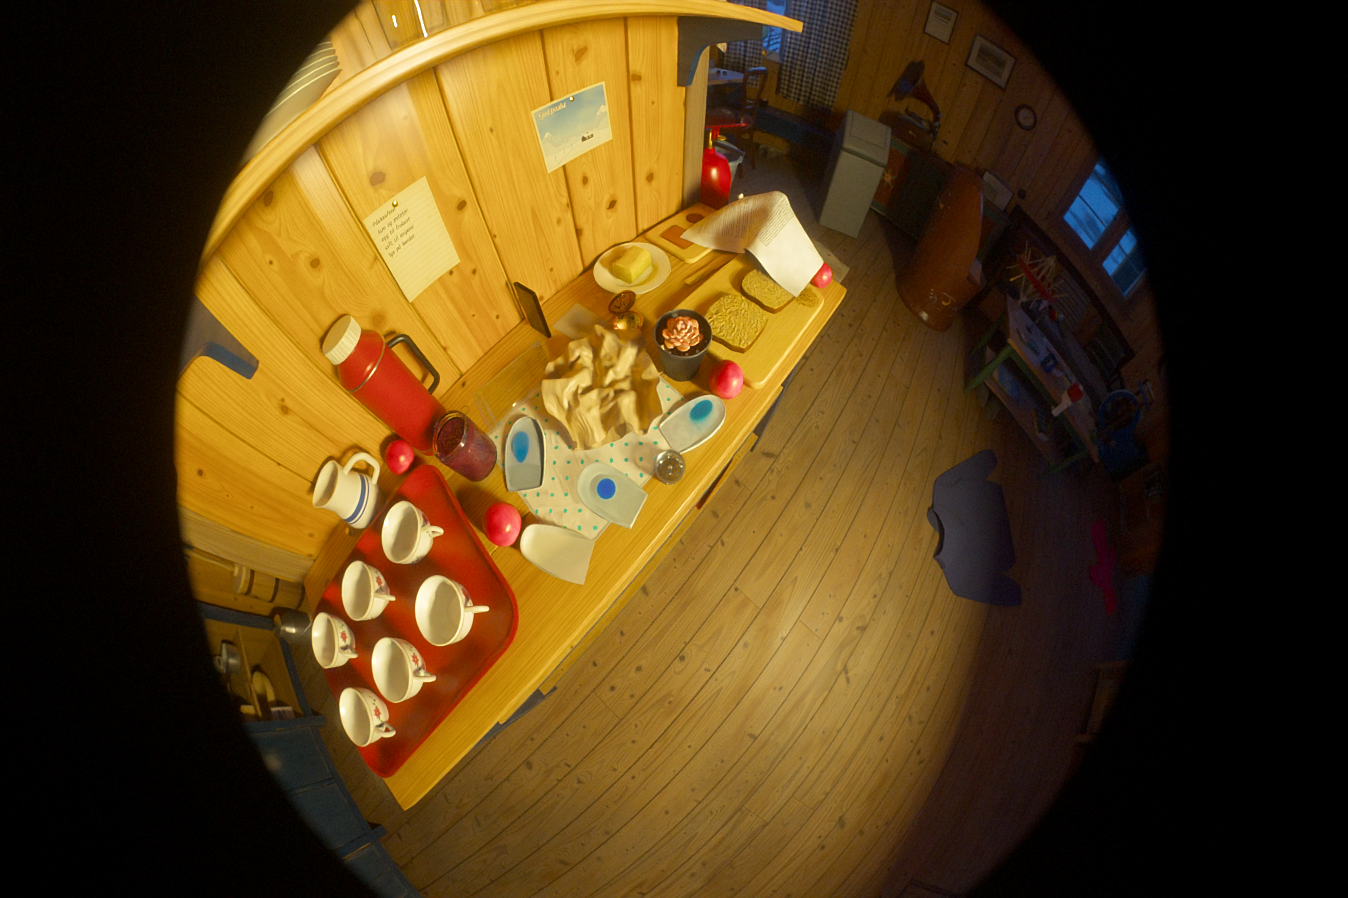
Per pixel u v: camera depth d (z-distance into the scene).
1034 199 1.155
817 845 0.670
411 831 0.570
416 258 0.332
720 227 0.628
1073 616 0.878
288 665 0.670
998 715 0.773
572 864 0.644
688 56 0.390
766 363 0.515
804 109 2.211
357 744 0.211
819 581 1.116
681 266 0.636
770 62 1.973
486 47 0.207
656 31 0.336
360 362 0.275
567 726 0.895
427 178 0.276
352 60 0.099
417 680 0.285
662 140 0.538
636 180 0.569
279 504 0.268
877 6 1.014
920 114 1.502
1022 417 1.267
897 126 1.542
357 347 0.270
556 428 0.481
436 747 0.280
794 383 1.468
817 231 2.040
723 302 0.551
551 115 0.347
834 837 0.677
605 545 0.416
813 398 1.438
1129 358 0.864
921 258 1.515
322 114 0.067
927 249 1.430
